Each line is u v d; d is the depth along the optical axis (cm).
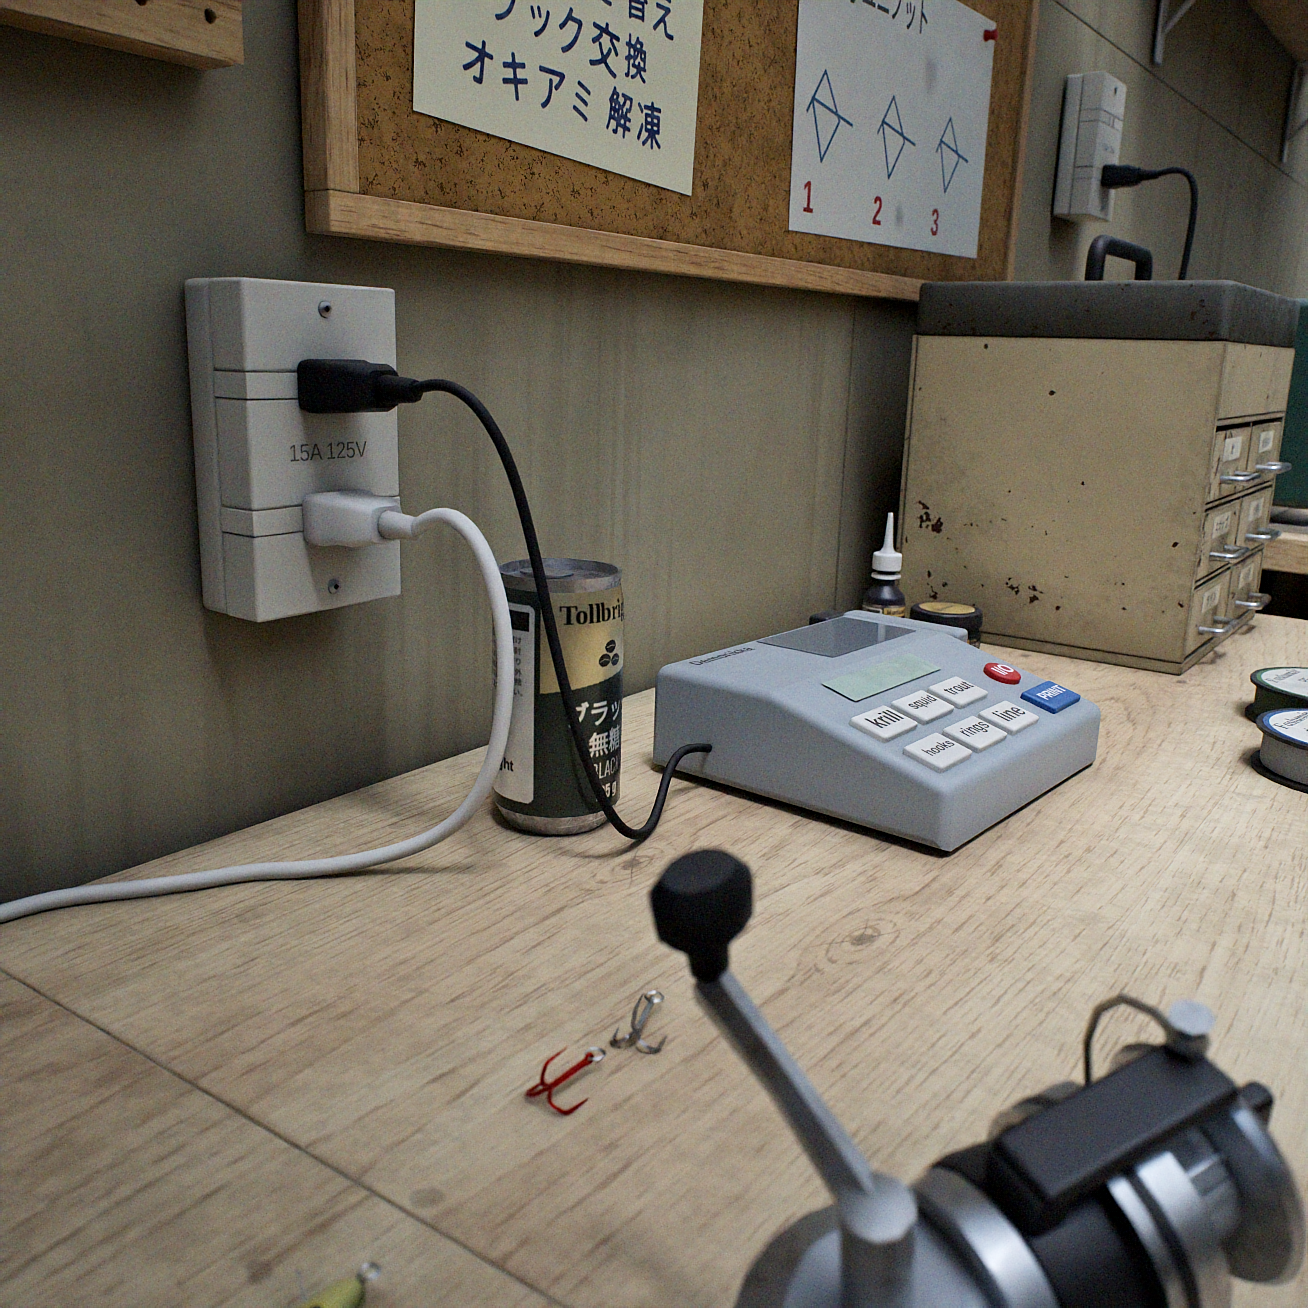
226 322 42.3
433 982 37.7
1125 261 134.4
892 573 76.5
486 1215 27.7
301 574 45.6
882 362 90.1
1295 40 174.1
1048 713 56.7
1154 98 133.2
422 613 56.1
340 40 45.4
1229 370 74.3
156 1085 32.1
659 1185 28.8
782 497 81.4
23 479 40.3
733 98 66.9
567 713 44.1
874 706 52.8
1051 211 113.3
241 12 41.3
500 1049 34.2
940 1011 36.9
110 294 41.7
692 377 70.6
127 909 41.8
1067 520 79.8
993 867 47.5
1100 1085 21.5
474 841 48.4
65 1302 24.8
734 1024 21.6
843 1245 19.0
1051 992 38.2
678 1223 27.6
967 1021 36.4
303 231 47.5
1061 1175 20.1
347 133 46.3
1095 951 41.0
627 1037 34.3
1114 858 48.7
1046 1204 19.9
